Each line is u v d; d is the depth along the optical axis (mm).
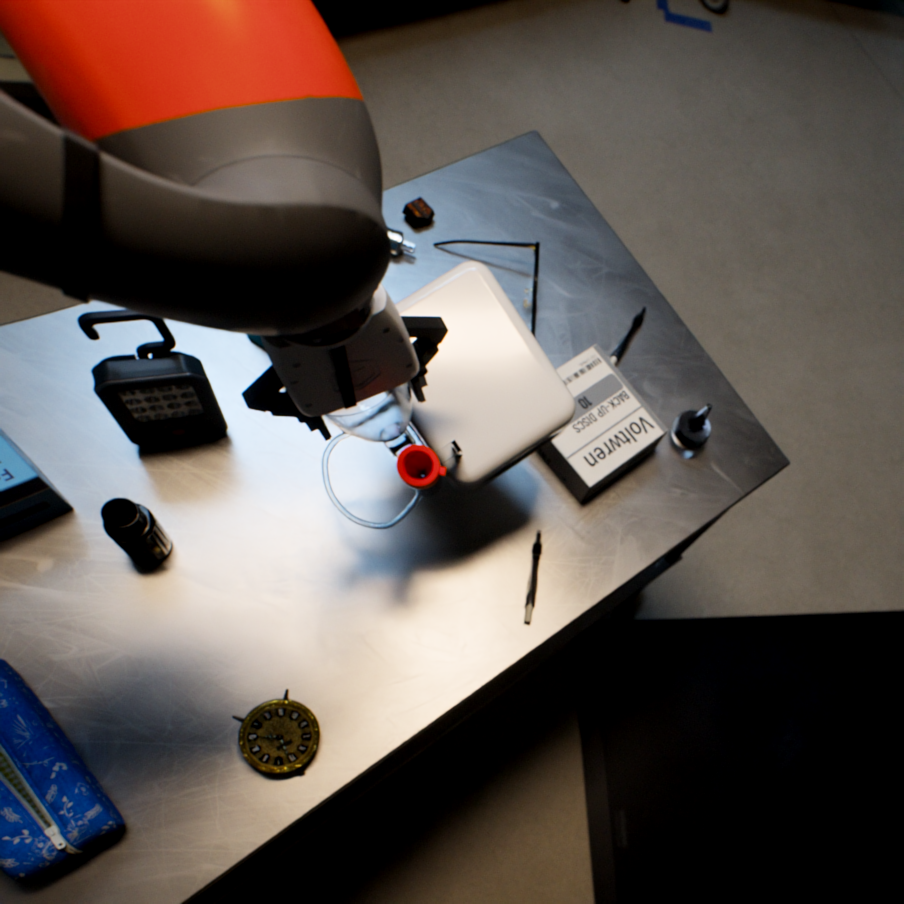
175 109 343
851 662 2077
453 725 1322
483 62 2189
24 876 706
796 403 2243
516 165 1107
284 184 354
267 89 351
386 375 617
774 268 2337
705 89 2425
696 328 2197
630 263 1127
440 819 1678
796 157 2475
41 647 791
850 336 2365
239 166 350
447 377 751
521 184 1102
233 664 841
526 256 1076
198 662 831
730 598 2025
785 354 2272
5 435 796
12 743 716
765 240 2352
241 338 928
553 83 2248
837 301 2383
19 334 857
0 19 350
